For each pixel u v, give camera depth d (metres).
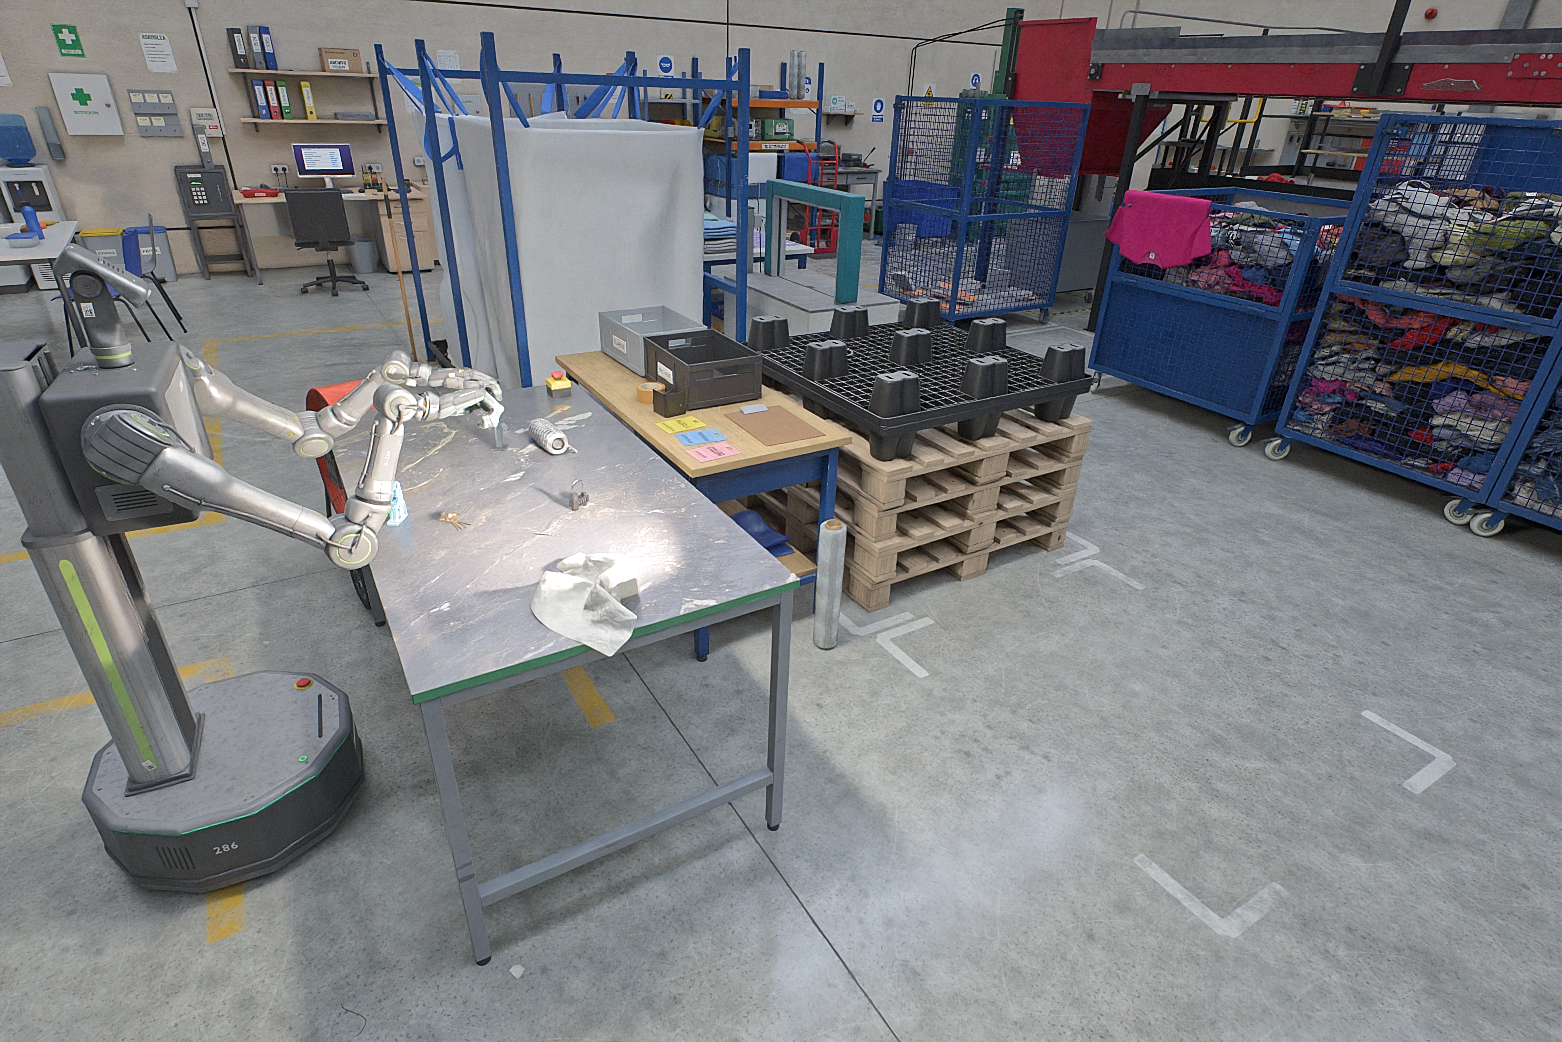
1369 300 4.158
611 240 3.696
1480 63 4.579
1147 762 2.522
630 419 2.843
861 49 10.584
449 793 1.625
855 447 3.086
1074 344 3.347
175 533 3.544
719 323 5.255
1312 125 8.428
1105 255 6.857
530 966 1.876
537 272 3.626
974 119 6.005
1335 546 3.807
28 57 6.761
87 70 6.972
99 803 1.922
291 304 7.026
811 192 4.311
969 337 3.650
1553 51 4.316
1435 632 3.207
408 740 2.496
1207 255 4.811
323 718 2.198
